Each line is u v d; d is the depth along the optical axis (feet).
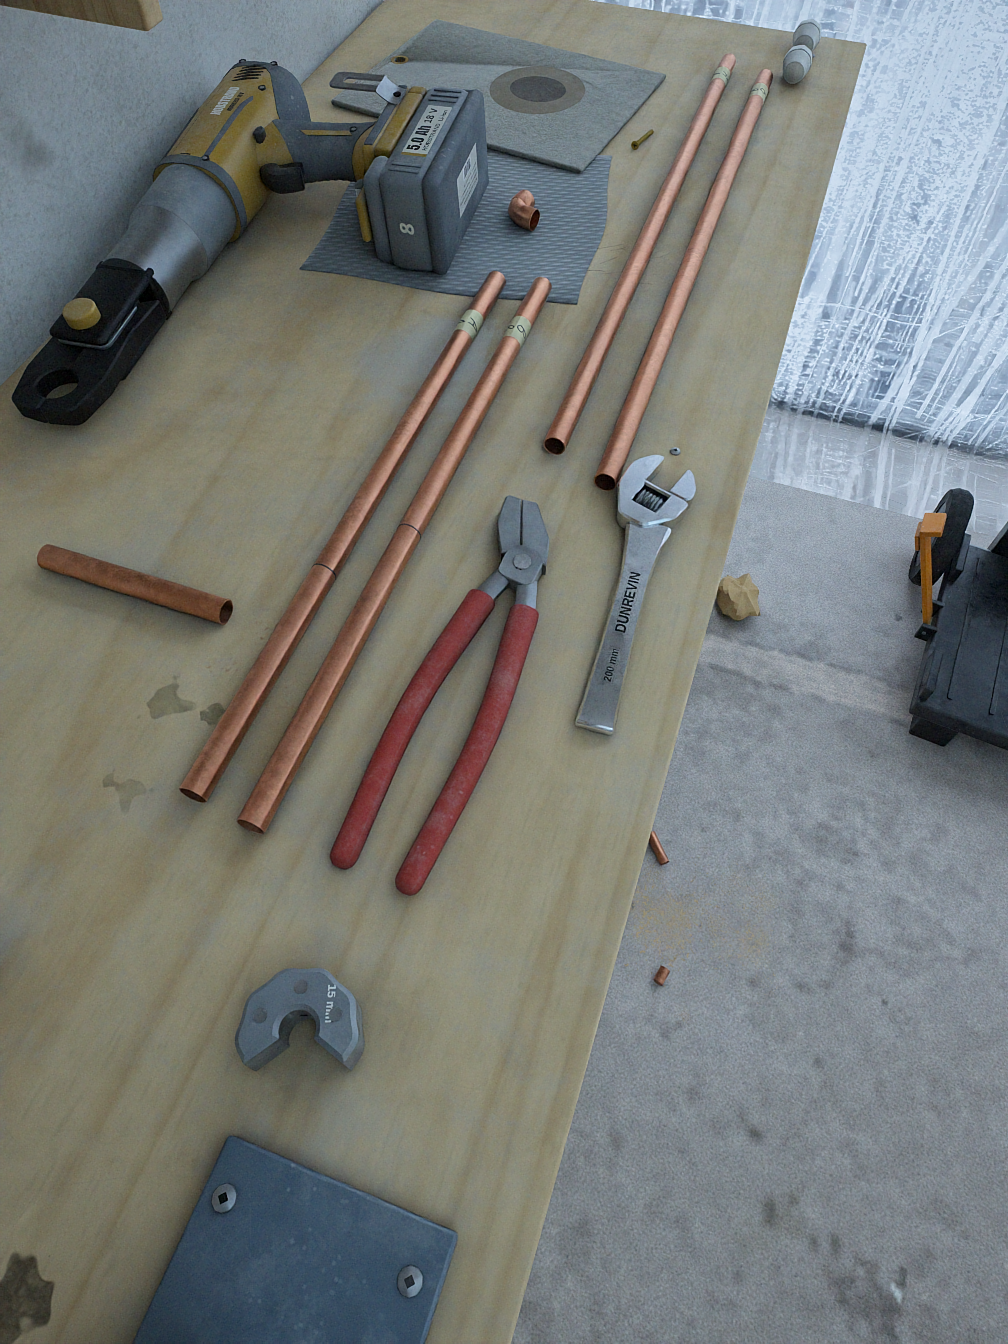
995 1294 3.327
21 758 1.458
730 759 4.553
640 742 1.480
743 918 4.102
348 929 1.307
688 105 2.670
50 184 1.978
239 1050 1.140
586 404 1.937
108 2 1.592
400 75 2.728
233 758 1.460
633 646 1.586
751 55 2.851
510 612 1.578
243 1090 1.188
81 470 1.820
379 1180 1.132
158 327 2.019
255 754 1.464
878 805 4.416
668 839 4.313
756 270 2.211
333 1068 1.203
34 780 1.437
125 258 1.942
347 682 1.542
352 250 2.246
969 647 4.547
